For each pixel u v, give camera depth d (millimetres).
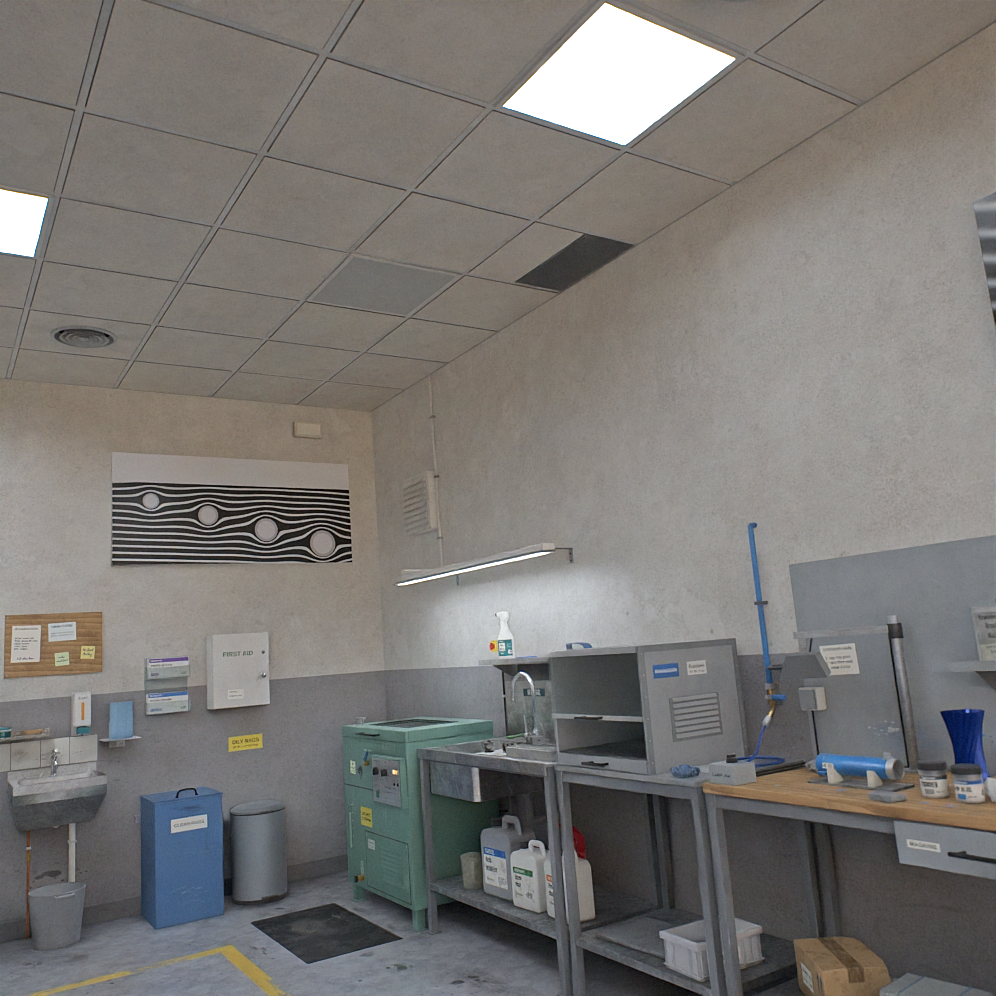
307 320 4750
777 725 3379
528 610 4804
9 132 2940
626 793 4091
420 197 3554
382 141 3150
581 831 4361
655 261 4035
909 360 2966
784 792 2645
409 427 6076
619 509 4194
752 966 3050
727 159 3440
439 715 5599
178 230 3679
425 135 3133
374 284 4343
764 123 3212
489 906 3991
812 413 3288
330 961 4127
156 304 4401
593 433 4377
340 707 6067
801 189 3361
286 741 5827
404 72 2785
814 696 3163
